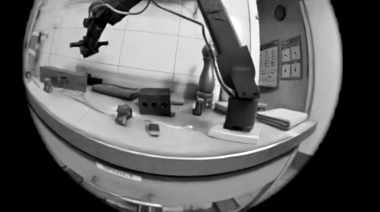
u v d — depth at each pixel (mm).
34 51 499
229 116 222
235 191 171
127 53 695
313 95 804
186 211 335
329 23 527
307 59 1166
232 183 175
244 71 204
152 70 699
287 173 549
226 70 221
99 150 125
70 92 284
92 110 236
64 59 643
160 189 162
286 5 1647
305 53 1269
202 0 255
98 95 393
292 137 155
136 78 665
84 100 265
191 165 136
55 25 642
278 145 150
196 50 732
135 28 713
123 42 698
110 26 699
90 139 126
